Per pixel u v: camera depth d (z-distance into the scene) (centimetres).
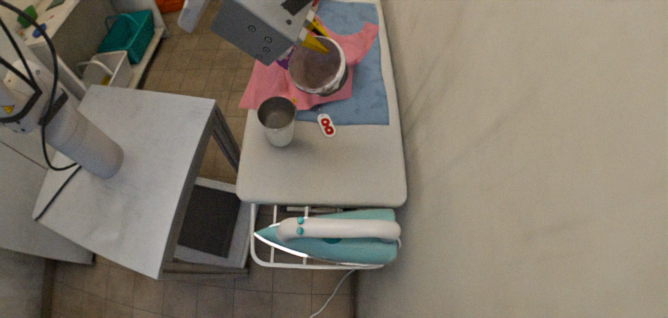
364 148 60.5
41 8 80.7
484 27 32.9
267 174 55.9
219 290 119.0
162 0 204.8
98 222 45.7
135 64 159.6
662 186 9.7
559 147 20.6
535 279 21.7
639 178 11.7
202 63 177.9
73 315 97.1
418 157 58.7
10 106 21.4
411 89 64.4
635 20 10.9
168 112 58.8
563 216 19.4
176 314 110.4
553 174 21.3
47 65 83.2
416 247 55.8
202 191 114.6
